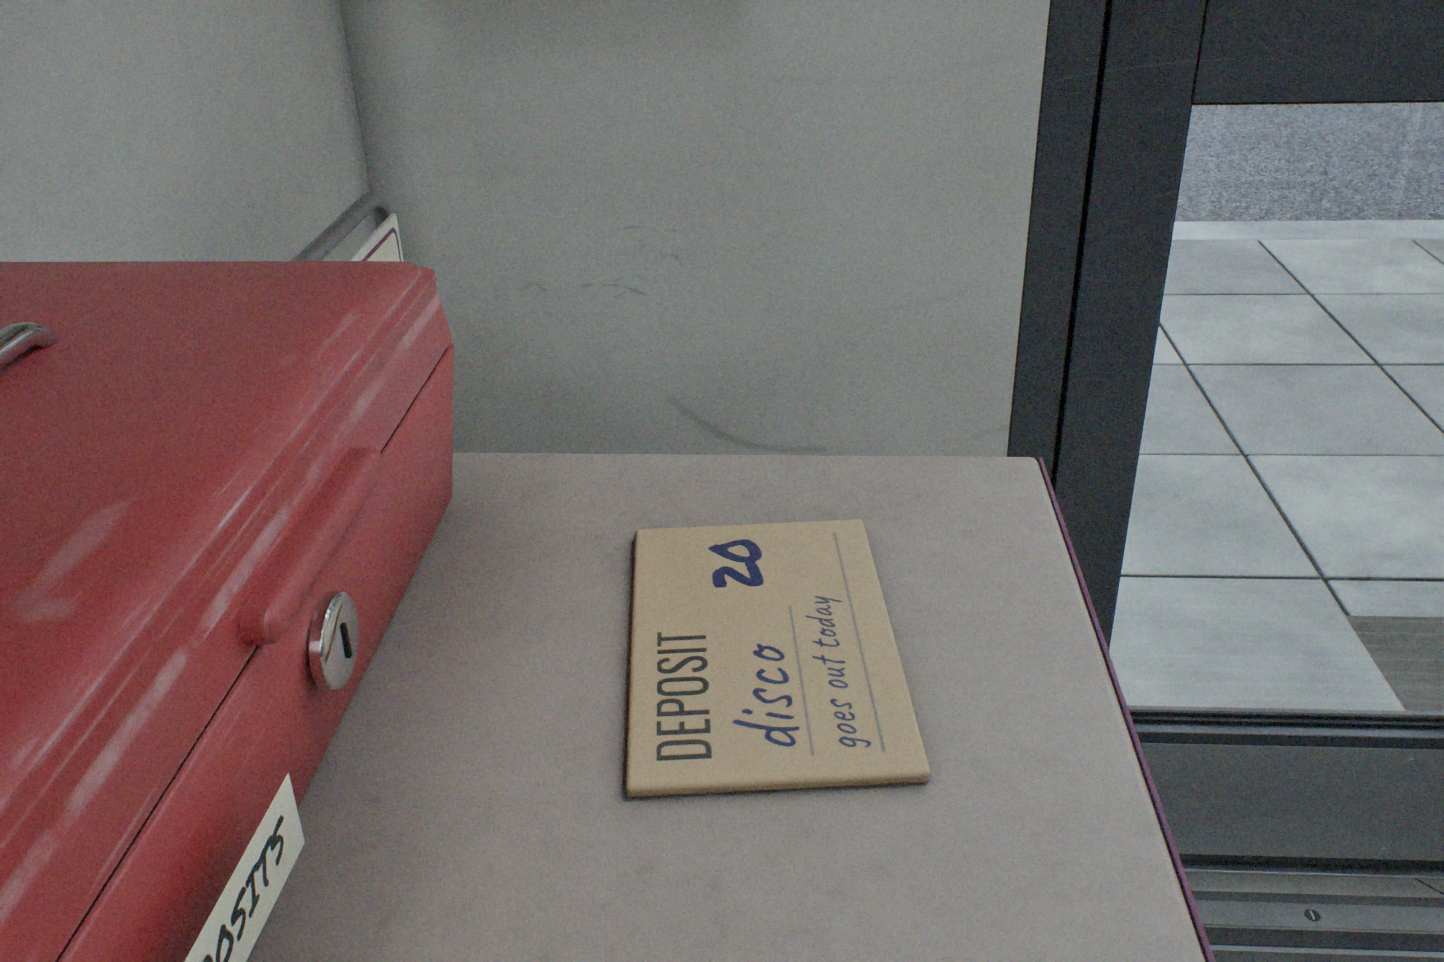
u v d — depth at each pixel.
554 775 0.285
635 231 1.091
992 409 1.150
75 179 0.647
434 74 1.037
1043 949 0.239
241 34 0.835
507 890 0.255
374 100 1.051
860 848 0.263
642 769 0.281
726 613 0.333
